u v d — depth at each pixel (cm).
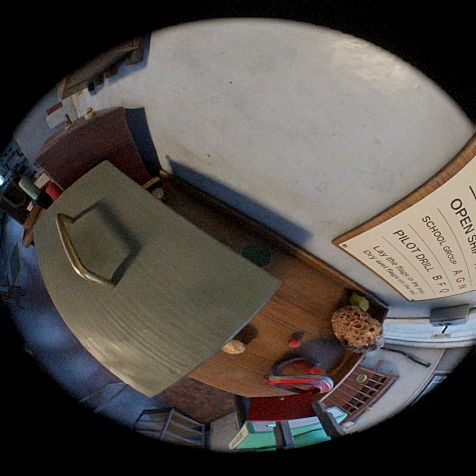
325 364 20.3
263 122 12.2
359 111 6.2
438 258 9.0
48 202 14.0
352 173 11.9
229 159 20.0
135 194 13.8
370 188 11.8
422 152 5.1
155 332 8.5
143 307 9.3
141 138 26.2
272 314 25.6
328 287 29.3
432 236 8.6
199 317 9.7
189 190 33.6
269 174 18.7
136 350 7.2
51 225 10.1
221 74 7.5
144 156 34.0
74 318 6.7
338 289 29.3
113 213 12.4
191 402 51.5
